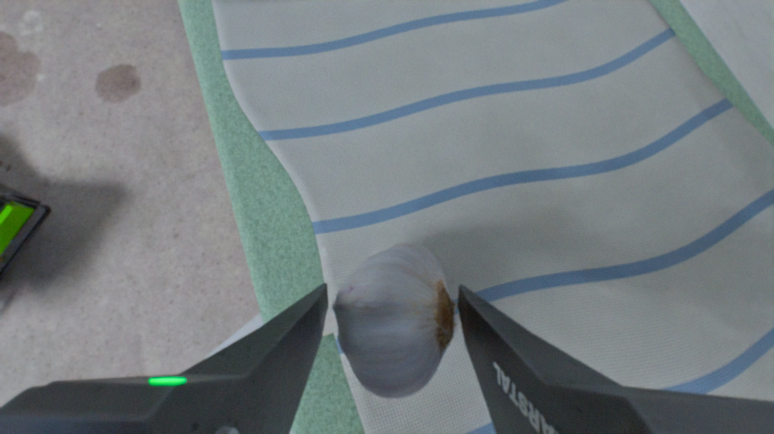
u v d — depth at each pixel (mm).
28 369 912
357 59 186
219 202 1058
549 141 177
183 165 1086
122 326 950
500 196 168
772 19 252
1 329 936
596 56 193
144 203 1047
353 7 195
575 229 165
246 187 164
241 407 66
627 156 176
